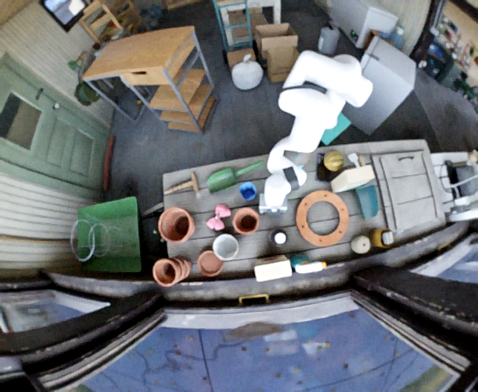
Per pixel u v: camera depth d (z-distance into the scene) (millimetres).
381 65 905
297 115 448
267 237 827
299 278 719
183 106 1484
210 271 808
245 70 1688
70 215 1471
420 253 632
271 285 731
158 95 1561
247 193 872
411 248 648
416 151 768
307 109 408
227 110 1948
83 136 1713
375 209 743
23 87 731
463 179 675
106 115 2107
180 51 1099
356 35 1694
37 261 985
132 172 1999
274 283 731
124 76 1121
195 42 1187
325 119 414
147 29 2297
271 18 2199
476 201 409
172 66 1100
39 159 1119
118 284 831
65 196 1431
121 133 2144
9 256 684
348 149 836
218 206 875
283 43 1599
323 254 775
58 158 1361
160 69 1005
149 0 2427
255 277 749
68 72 1314
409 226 702
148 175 1954
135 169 1999
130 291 815
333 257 765
